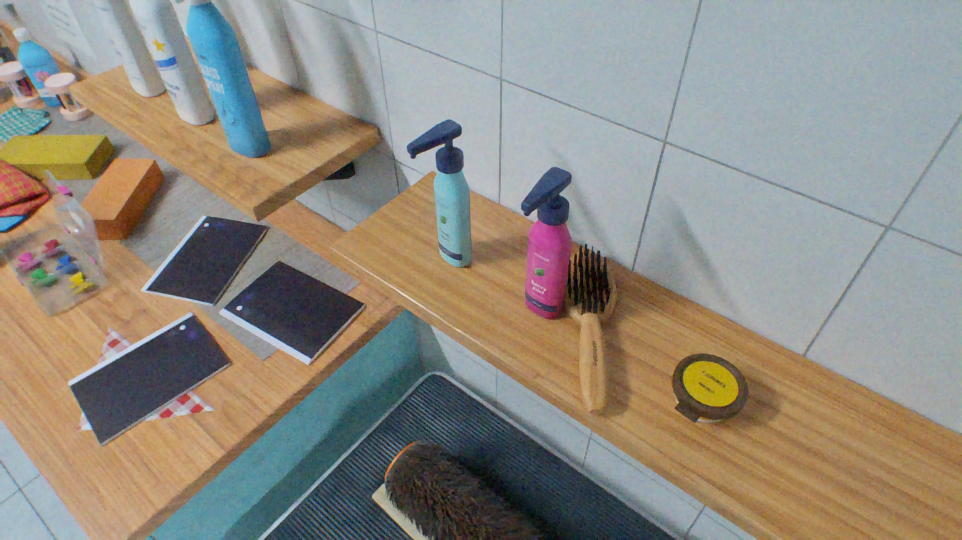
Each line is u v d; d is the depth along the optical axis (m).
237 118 0.785
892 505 0.515
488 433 1.075
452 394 1.132
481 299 0.686
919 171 0.453
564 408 0.605
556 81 0.624
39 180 1.389
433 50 0.715
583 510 0.975
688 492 0.548
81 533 1.720
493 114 0.713
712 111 0.532
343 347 1.039
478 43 0.663
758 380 0.603
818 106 0.472
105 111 0.931
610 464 1.027
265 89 0.962
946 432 0.559
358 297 1.117
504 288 0.697
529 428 1.150
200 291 1.125
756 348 0.630
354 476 1.024
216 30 0.705
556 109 0.646
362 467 1.035
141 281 1.159
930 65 0.410
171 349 1.034
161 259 1.197
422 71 0.749
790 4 0.443
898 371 0.564
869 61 0.432
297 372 1.006
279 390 0.982
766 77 0.485
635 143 0.605
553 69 0.617
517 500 0.989
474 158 0.783
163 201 1.322
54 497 1.795
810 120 0.483
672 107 0.555
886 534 0.498
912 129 0.440
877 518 0.508
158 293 1.126
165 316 1.097
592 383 0.580
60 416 0.960
